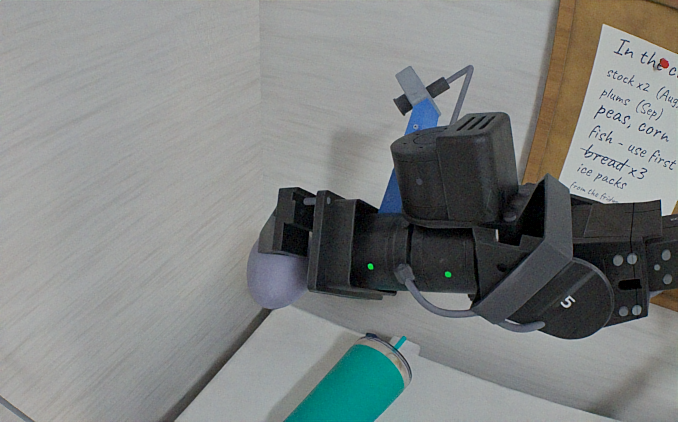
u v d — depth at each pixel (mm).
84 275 438
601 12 369
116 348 509
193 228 590
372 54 529
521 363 644
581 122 436
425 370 613
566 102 436
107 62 388
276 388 583
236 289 736
